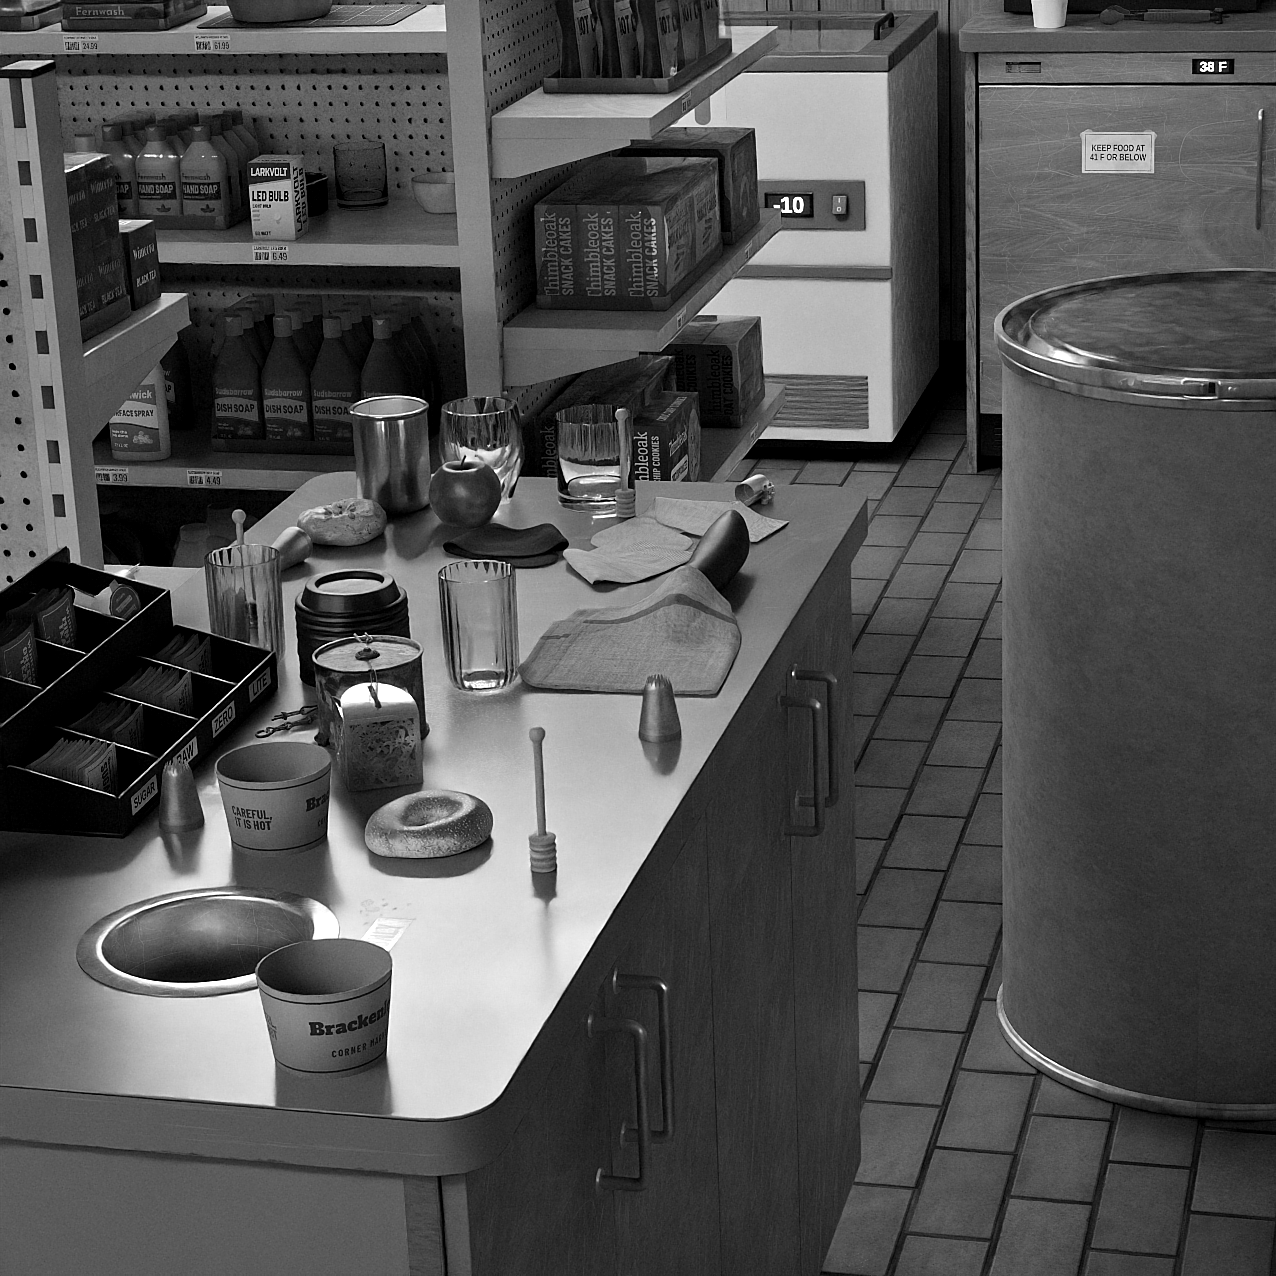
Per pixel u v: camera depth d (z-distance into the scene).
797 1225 3.054
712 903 2.610
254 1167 1.974
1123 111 6.045
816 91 6.190
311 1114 1.927
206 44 4.523
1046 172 6.120
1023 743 3.741
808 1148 3.095
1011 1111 3.730
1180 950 3.640
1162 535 3.488
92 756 2.394
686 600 2.750
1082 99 6.056
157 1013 2.065
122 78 4.886
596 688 2.627
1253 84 5.978
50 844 2.353
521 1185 2.067
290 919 2.223
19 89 2.724
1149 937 3.652
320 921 2.193
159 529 4.918
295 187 4.544
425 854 2.292
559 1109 2.154
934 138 6.757
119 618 2.586
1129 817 3.618
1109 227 6.125
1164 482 3.467
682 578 2.772
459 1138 1.915
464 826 2.300
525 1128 2.071
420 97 4.778
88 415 2.843
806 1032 3.057
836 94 6.182
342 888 2.252
